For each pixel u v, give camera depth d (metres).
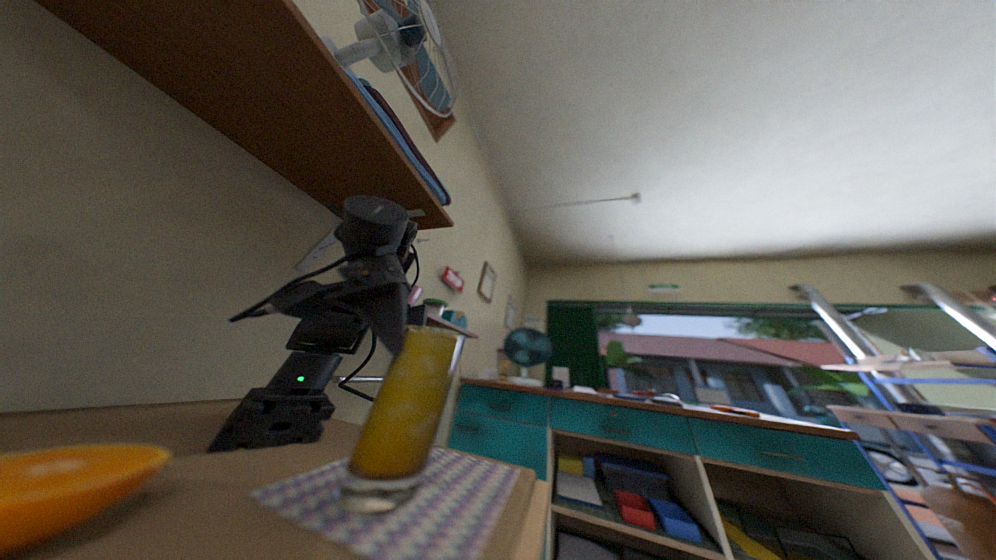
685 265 2.837
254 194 0.406
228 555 0.095
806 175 1.636
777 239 2.310
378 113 0.355
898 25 0.965
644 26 1.048
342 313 0.304
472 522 0.132
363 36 0.523
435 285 0.969
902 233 2.049
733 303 2.410
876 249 2.285
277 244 0.436
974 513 1.140
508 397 1.039
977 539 1.116
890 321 3.019
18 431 0.175
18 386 0.226
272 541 0.105
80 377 0.255
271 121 0.338
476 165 1.496
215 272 0.357
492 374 1.318
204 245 0.347
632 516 0.742
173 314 0.318
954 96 1.154
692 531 0.694
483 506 0.149
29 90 0.236
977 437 1.077
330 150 0.375
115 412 0.236
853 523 0.706
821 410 3.419
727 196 1.884
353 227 0.217
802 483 0.857
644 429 0.845
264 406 0.228
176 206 0.323
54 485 0.088
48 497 0.083
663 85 1.244
